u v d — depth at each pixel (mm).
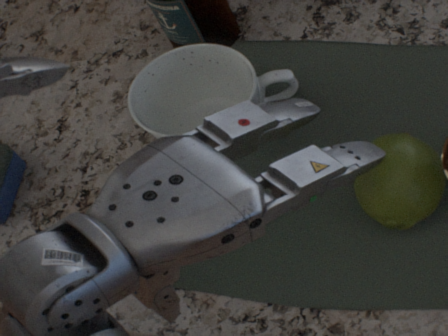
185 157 606
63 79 859
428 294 675
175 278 636
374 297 684
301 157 618
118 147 806
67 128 829
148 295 630
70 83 854
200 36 802
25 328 587
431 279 681
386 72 780
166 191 590
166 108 785
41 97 854
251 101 723
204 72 783
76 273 553
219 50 759
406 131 748
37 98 855
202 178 594
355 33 809
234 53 750
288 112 663
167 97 785
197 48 764
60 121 835
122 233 575
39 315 552
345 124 764
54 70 531
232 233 582
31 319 553
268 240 728
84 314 564
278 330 690
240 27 841
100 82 847
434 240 696
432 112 751
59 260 557
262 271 716
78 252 569
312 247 717
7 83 506
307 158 617
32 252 561
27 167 818
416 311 672
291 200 601
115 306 731
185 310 715
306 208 734
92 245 616
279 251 721
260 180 610
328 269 704
